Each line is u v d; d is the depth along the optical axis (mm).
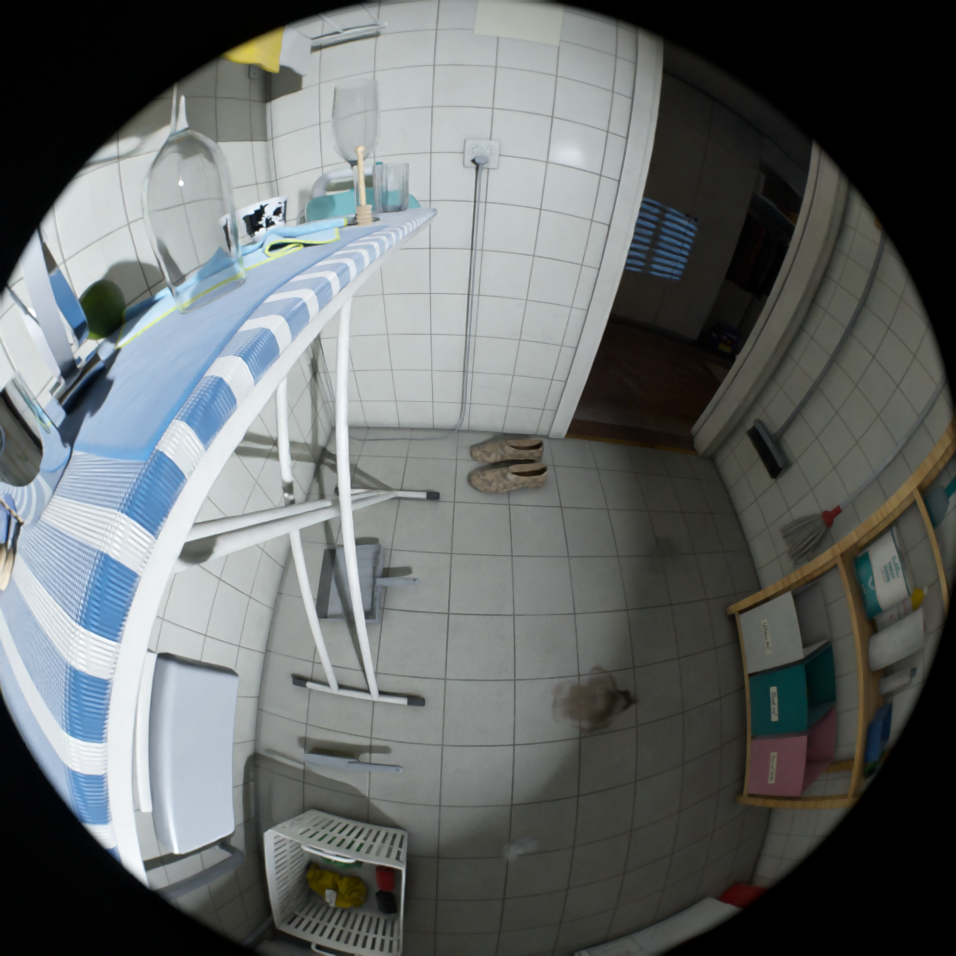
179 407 59
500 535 1035
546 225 605
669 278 1742
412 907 291
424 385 1117
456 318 884
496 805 548
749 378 902
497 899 323
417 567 958
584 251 654
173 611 415
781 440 824
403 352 995
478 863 422
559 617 879
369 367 1045
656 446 1329
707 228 1242
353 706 701
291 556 949
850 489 455
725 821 344
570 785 574
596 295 760
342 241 183
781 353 714
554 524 1066
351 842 397
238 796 405
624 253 626
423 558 977
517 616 880
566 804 537
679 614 868
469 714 711
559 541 1028
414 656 801
